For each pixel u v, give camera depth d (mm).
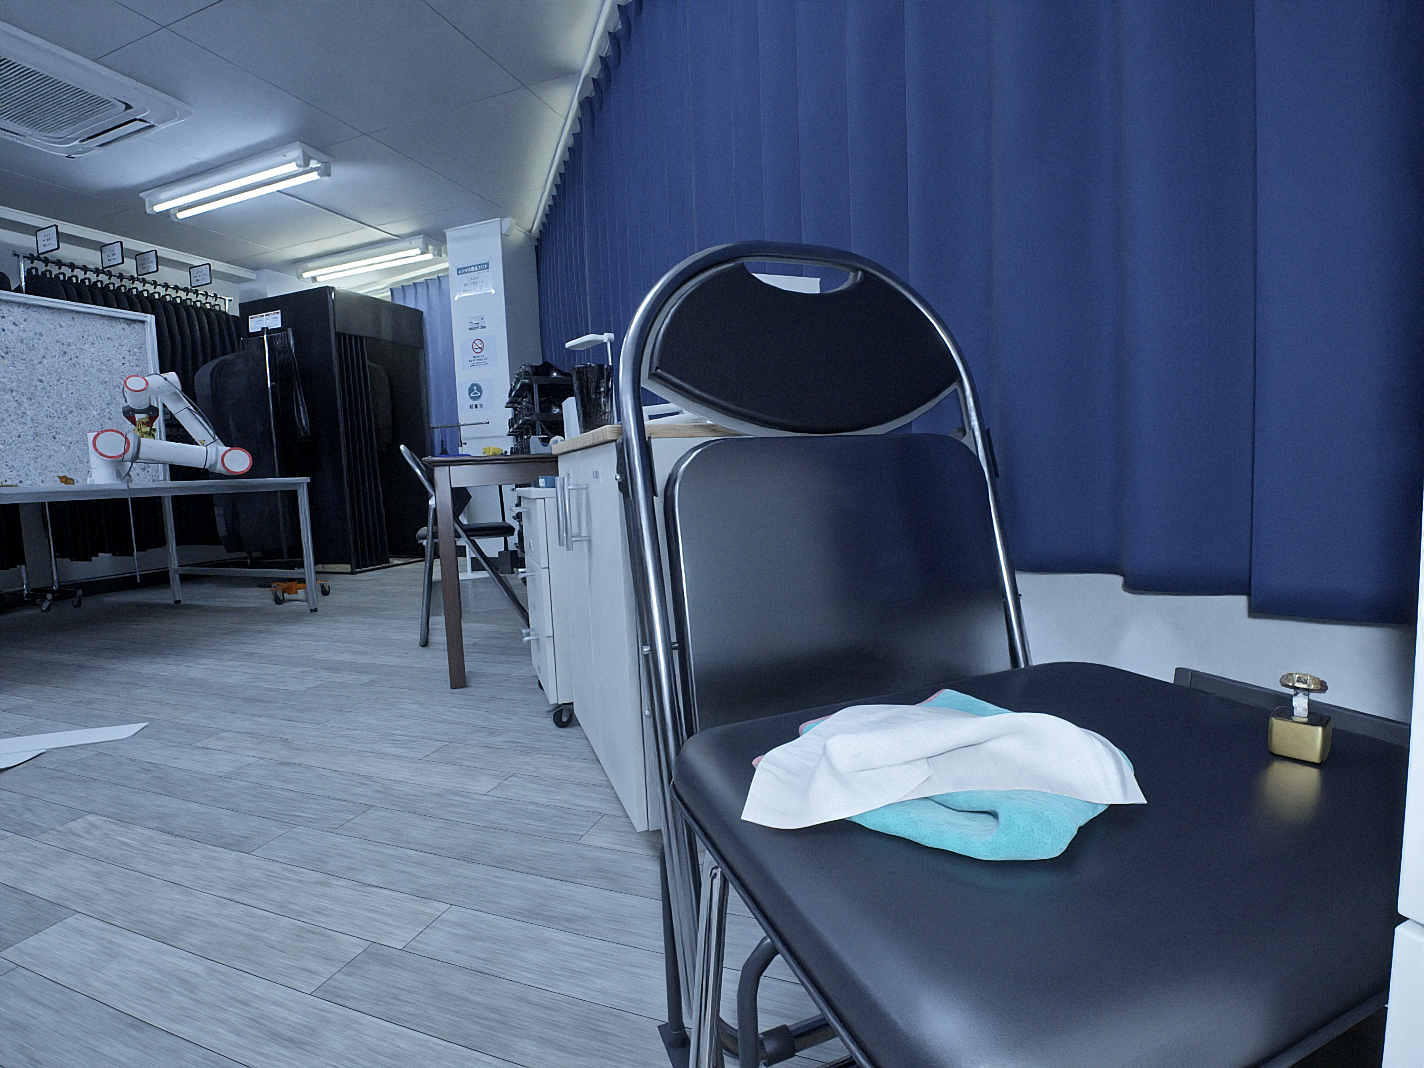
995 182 833
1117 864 283
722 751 427
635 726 1080
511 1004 818
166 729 1825
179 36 2488
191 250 4749
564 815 1284
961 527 747
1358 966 242
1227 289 624
